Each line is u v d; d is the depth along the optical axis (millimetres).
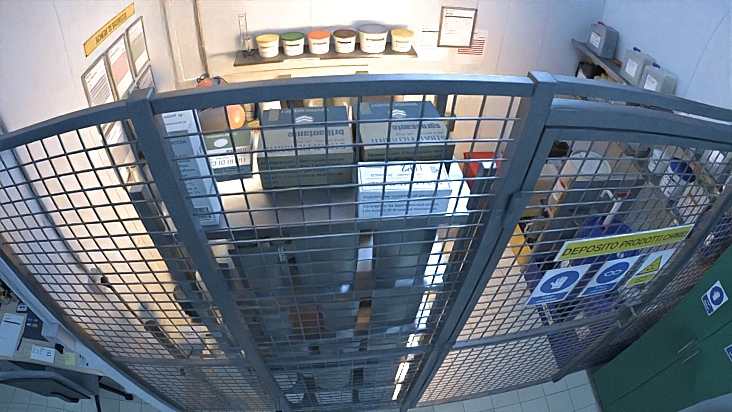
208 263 865
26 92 860
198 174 767
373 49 2343
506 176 764
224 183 979
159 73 2202
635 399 1756
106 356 1282
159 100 550
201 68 2462
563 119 662
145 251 1973
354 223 854
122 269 1669
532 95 623
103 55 1391
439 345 1399
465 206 946
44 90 972
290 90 577
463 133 3195
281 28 2336
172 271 901
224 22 2230
